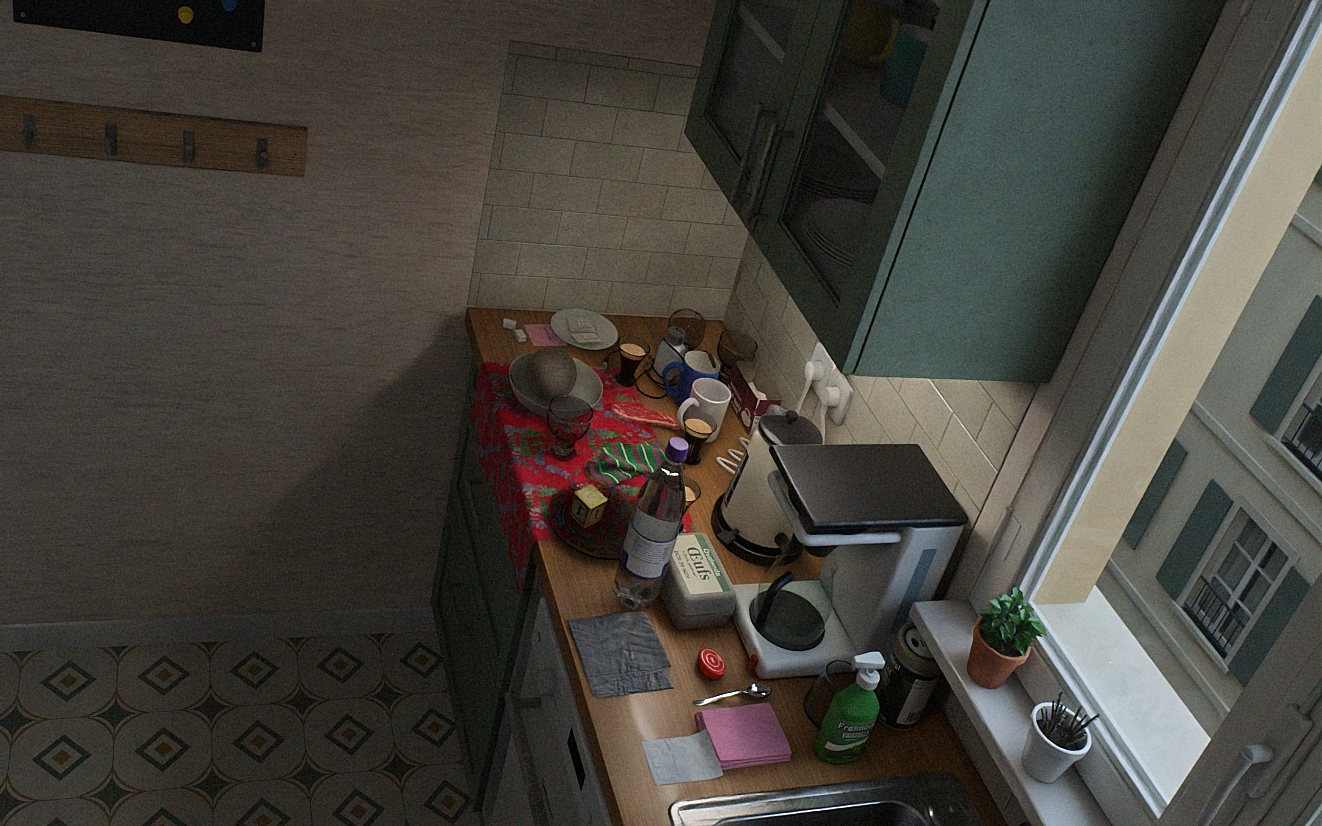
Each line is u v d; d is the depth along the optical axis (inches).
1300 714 53.53
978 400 77.12
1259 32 57.46
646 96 97.63
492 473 93.05
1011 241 63.86
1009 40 56.92
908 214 60.88
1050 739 66.56
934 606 76.38
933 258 62.88
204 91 87.10
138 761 103.37
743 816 68.99
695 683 76.13
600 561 82.67
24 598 106.37
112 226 90.49
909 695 75.79
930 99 58.27
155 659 111.89
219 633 114.80
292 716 110.81
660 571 78.16
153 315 95.40
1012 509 74.20
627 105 97.56
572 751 75.86
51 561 105.11
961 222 62.12
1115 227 65.57
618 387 99.46
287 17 86.02
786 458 75.24
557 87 94.90
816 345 95.56
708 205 105.15
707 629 80.15
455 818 106.82
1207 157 60.20
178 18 83.55
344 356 102.70
